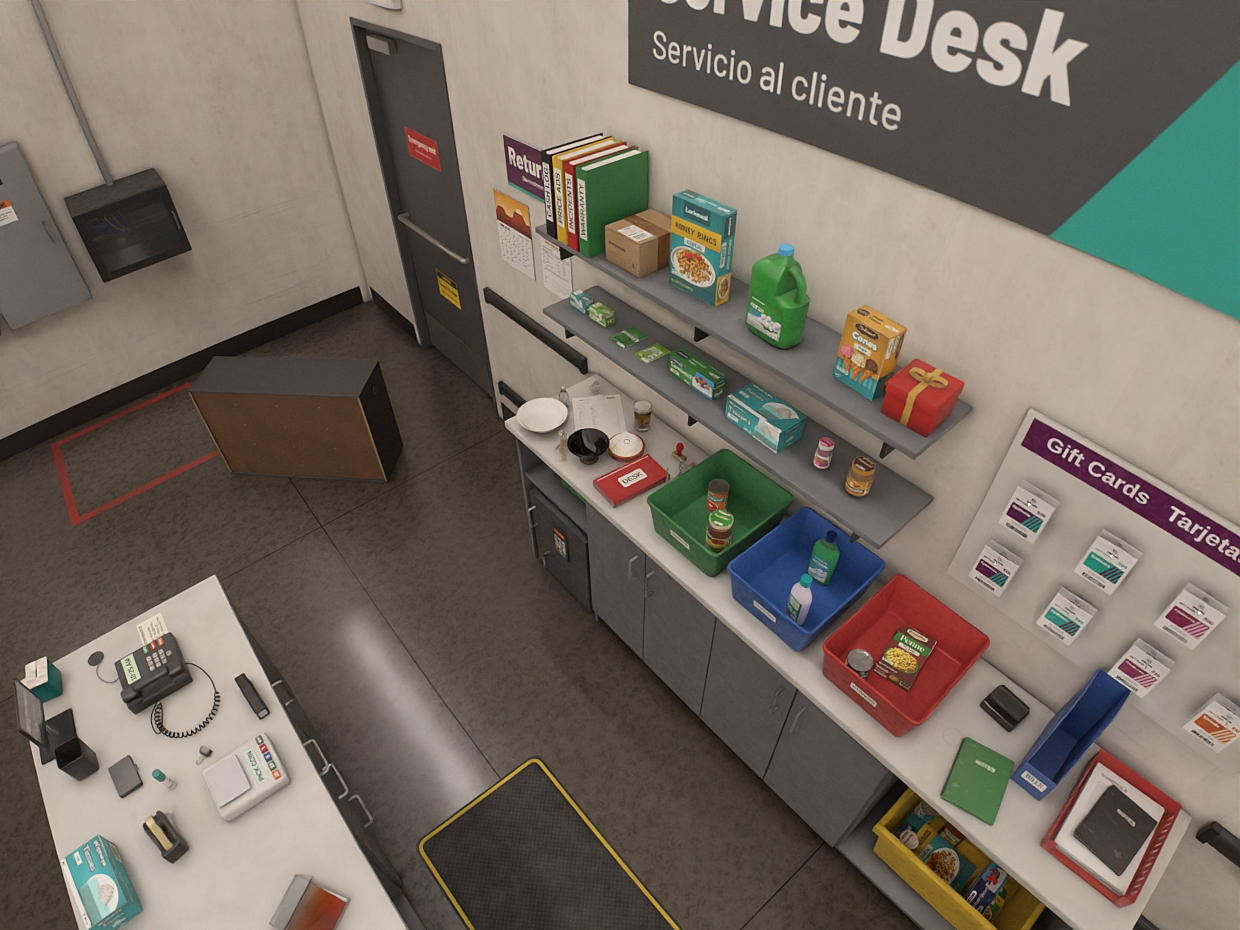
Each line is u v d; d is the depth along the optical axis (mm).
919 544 2121
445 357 4834
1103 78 1179
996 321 1595
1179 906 1882
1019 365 1600
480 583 3470
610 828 2627
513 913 2396
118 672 2045
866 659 2001
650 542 2470
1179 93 1093
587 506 2705
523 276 3295
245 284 4676
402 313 4944
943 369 1773
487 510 3817
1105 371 1442
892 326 1661
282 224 4626
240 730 1963
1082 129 1251
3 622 3260
